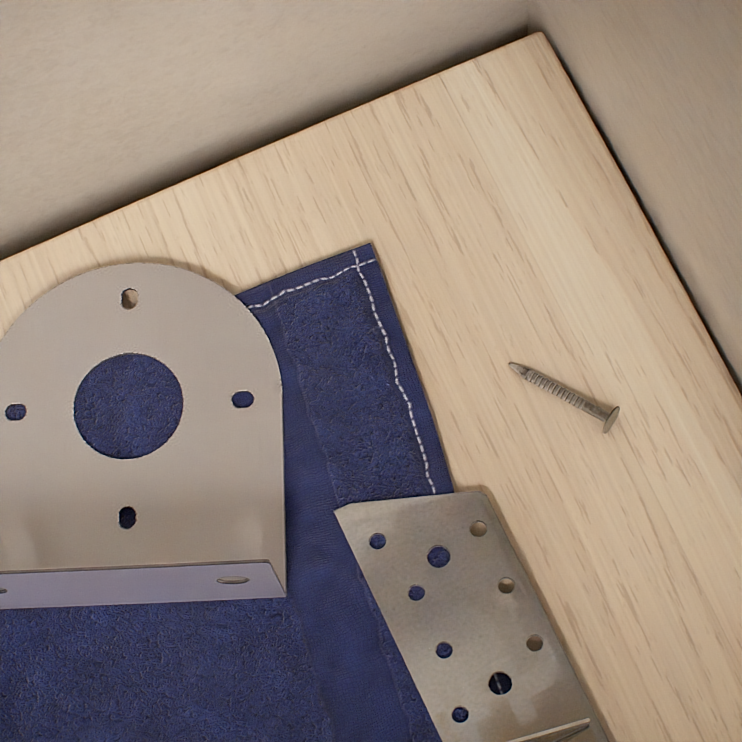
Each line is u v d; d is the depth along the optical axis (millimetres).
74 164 641
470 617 575
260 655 578
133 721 574
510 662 569
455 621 575
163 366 612
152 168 666
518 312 614
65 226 677
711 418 596
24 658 583
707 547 582
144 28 585
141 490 597
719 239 565
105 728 574
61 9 557
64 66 585
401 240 625
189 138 658
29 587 561
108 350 614
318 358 609
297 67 646
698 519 586
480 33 677
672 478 591
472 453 599
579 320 611
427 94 643
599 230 621
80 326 618
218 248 630
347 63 657
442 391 607
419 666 571
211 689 575
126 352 613
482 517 585
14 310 628
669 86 547
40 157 627
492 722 563
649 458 594
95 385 612
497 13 669
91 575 549
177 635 582
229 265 627
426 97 643
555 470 595
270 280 620
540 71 643
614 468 593
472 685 568
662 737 564
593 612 578
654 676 570
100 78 600
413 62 676
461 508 587
